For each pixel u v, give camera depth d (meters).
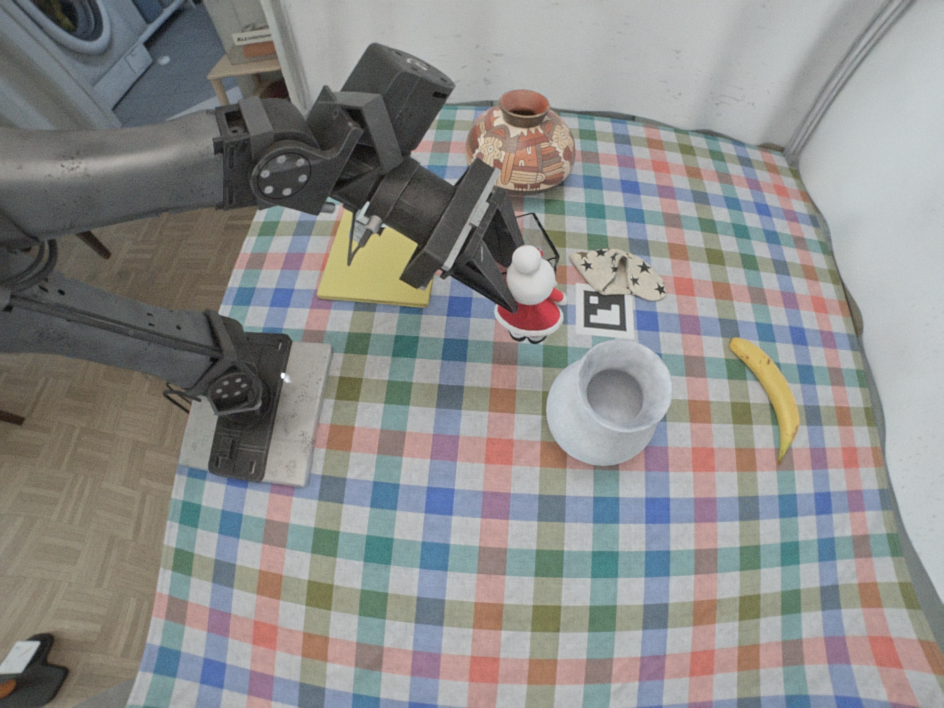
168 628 0.442
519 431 0.562
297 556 0.493
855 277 0.641
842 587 0.469
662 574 0.490
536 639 0.461
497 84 0.793
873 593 0.464
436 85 0.299
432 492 0.530
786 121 0.759
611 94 0.783
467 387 0.584
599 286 0.633
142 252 1.617
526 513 0.521
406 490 0.530
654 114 0.806
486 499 0.527
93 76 1.929
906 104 0.527
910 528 0.491
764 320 0.632
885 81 0.549
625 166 0.753
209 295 1.524
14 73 1.629
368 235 0.359
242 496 0.519
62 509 1.179
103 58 1.967
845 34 0.593
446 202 0.360
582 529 0.513
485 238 0.421
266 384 0.546
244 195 0.290
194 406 0.548
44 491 1.201
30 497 1.191
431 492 0.530
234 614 0.457
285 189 0.296
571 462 0.546
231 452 0.512
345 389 0.580
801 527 0.505
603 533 0.511
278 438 0.535
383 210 0.355
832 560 0.484
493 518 0.518
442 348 0.605
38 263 0.242
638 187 0.733
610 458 0.473
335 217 0.697
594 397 0.556
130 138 0.230
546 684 0.438
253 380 0.435
